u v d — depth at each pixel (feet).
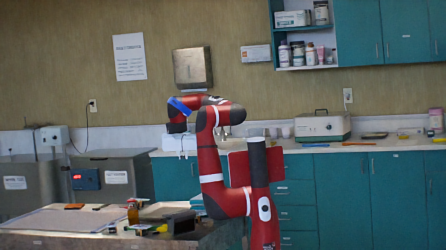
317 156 19.284
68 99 24.214
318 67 20.002
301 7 20.963
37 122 24.793
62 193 23.437
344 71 20.802
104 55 23.501
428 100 20.053
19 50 24.676
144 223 13.923
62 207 15.803
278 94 21.600
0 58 25.014
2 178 23.560
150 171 22.222
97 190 21.964
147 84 23.086
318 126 19.886
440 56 18.718
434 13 18.620
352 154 18.938
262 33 21.520
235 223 14.107
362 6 19.278
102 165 21.780
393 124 20.357
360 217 19.083
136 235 13.124
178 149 13.700
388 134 20.215
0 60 25.025
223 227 13.352
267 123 21.815
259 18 21.489
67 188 23.452
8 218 25.775
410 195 18.528
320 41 20.902
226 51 21.997
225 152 20.105
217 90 22.270
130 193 21.565
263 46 21.304
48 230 13.907
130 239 12.968
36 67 24.511
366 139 19.777
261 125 21.766
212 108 12.310
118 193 21.713
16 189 23.408
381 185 18.769
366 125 20.639
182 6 22.306
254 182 12.078
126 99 23.426
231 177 12.125
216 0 21.889
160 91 22.956
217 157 12.243
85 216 14.748
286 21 20.232
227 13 21.821
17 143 25.191
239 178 12.147
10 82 24.989
